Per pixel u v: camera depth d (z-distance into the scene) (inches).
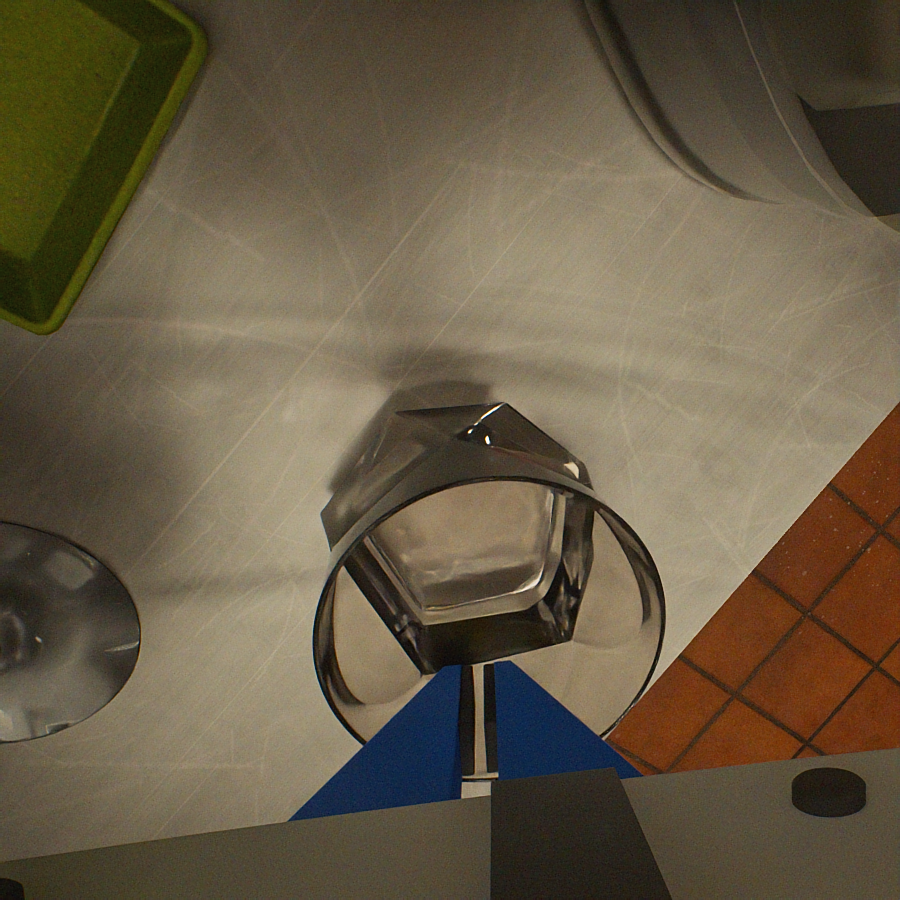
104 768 13.67
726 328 13.94
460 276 12.64
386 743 6.24
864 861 2.98
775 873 2.93
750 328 14.04
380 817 3.36
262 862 3.11
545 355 13.32
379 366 12.75
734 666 59.20
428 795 5.45
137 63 10.78
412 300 12.58
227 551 13.06
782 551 57.22
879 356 14.82
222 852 3.18
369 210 12.08
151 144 10.58
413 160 12.03
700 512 14.88
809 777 3.38
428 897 2.87
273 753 14.28
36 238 11.12
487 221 12.50
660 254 13.28
